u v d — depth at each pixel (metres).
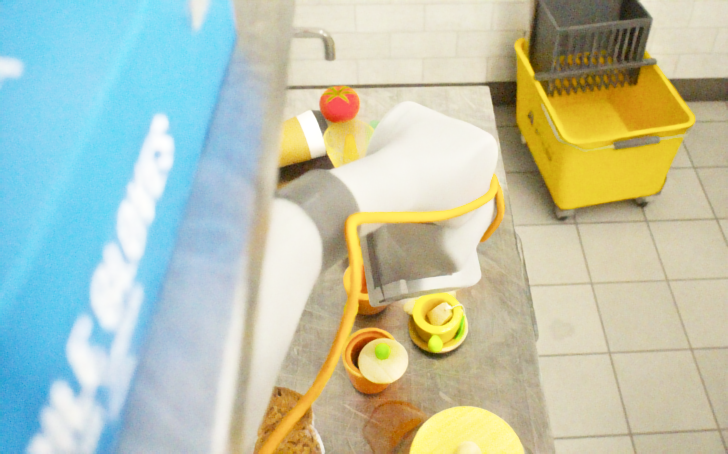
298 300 0.358
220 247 0.209
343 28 2.321
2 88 0.157
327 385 0.833
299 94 1.186
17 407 0.123
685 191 2.302
